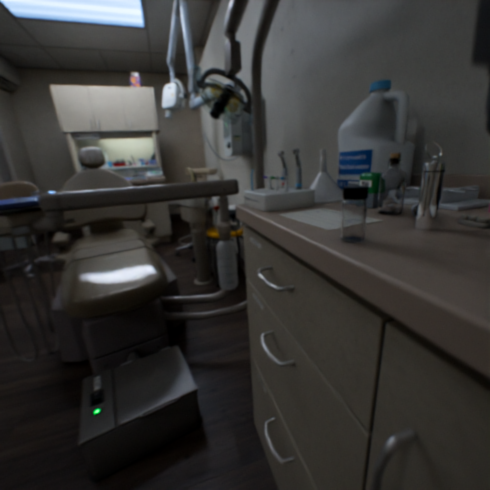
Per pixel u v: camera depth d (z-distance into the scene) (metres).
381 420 0.265
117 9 2.413
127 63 3.625
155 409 0.837
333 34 0.861
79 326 1.289
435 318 0.176
